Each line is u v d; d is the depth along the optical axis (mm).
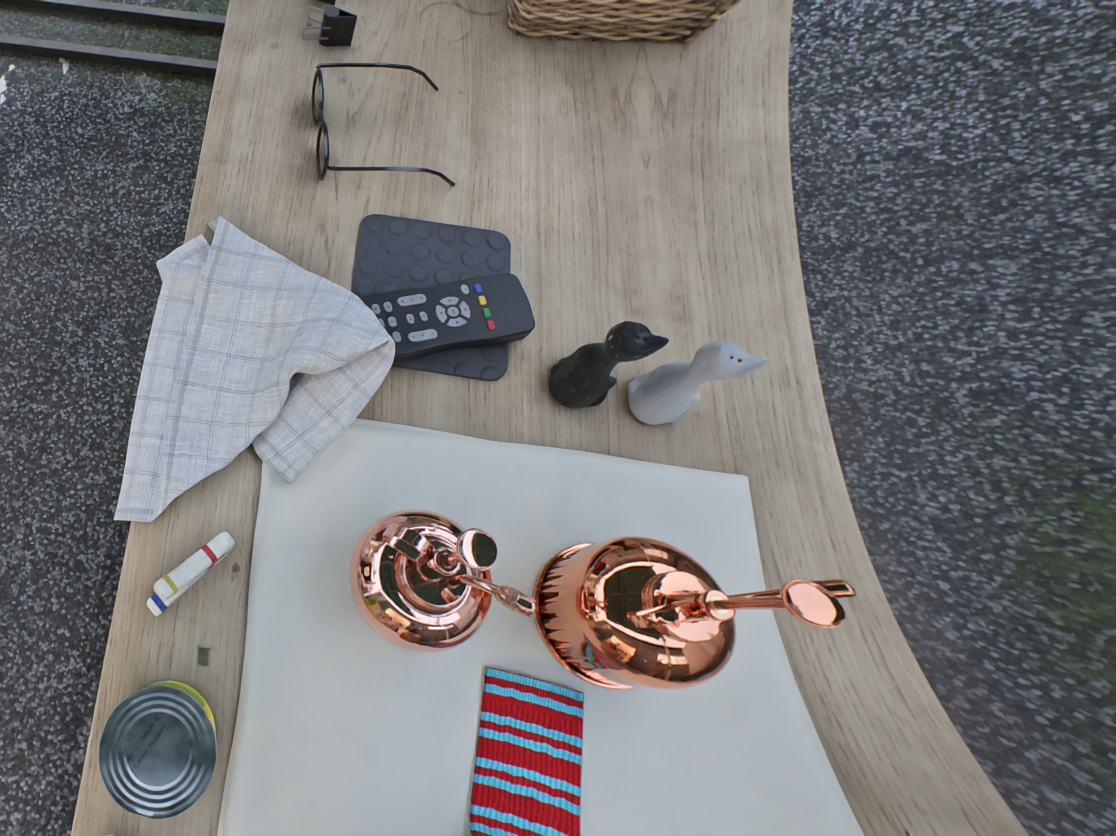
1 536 1301
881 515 1345
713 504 593
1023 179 1585
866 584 578
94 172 1595
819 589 378
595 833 509
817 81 1695
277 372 593
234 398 620
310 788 514
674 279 675
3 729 1187
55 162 1603
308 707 533
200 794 426
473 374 633
